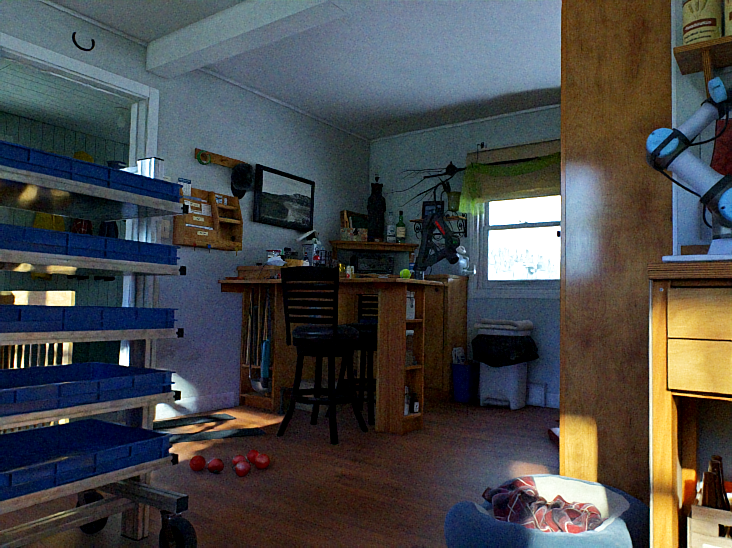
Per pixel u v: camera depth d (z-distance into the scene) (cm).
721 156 172.3
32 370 169.1
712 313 124.1
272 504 211.8
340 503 214.5
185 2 309.6
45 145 500.7
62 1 311.5
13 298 259.7
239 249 403.9
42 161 134.7
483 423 370.8
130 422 179.3
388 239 516.3
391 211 536.3
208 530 186.3
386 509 209.3
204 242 379.3
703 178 145.3
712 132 177.1
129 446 153.3
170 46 344.1
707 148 177.7
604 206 208.3
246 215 425.3
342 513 204.2
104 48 336.8
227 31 313.4
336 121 503.7
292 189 459.0
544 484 197.8
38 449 170.4
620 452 200.3
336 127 512.0
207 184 396.5
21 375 166.3
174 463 165.0
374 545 177.5
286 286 326.4
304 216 470.5
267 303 405.3
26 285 486.3
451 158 502.1
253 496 220.2
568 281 214.3
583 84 215.3
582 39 216.5
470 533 155.8
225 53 330.8
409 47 357.2
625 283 202.6
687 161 147.0
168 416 366.9
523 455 291.4
